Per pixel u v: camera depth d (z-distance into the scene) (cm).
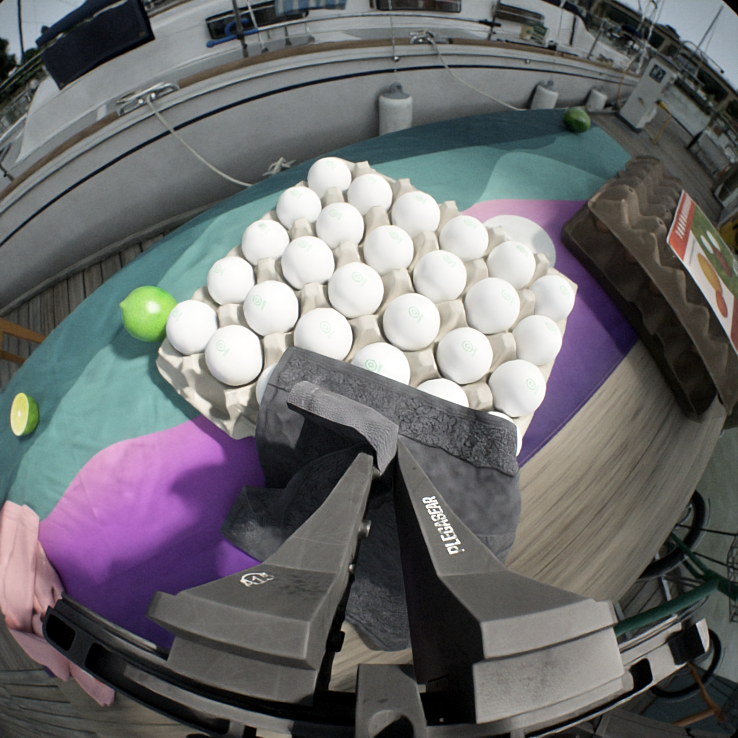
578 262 28.8
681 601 36.8
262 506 14.7
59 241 131.6
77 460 22.1
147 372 24.7
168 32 78.4
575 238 28.2
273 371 19.1
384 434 9.7
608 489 22.6
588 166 34.7
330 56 106.2
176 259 27.8
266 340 20.7
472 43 116.1
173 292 26.8
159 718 14.2
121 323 25.9
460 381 21.1
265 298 20.2
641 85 141.5
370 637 18.7
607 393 25.0
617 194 21.6
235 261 21.9
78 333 25.6
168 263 27.7
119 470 22.2
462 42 114.3
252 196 30.0
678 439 23.7
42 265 140.1
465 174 31.6
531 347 21.0
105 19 35.4
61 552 19.2
